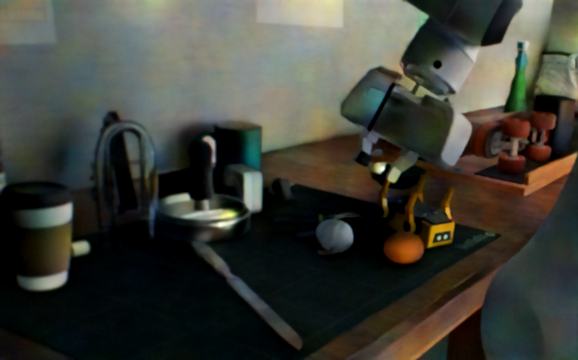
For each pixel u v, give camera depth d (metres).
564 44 2.854
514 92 1.759
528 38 2.682
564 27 2.839
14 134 0.979
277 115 1.470
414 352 0.769
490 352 0.417
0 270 0.769
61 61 1.018
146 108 1.169
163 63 1.180
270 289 0.799
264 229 0.991
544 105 1.763
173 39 1.188
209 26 1.253
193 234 0.906
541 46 2.831
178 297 0.754
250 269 0.848
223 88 1.316
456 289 0.869
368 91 0.962
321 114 1.606
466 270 0.933
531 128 1.598
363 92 0.962
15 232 0.702
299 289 0.808
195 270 0.827
